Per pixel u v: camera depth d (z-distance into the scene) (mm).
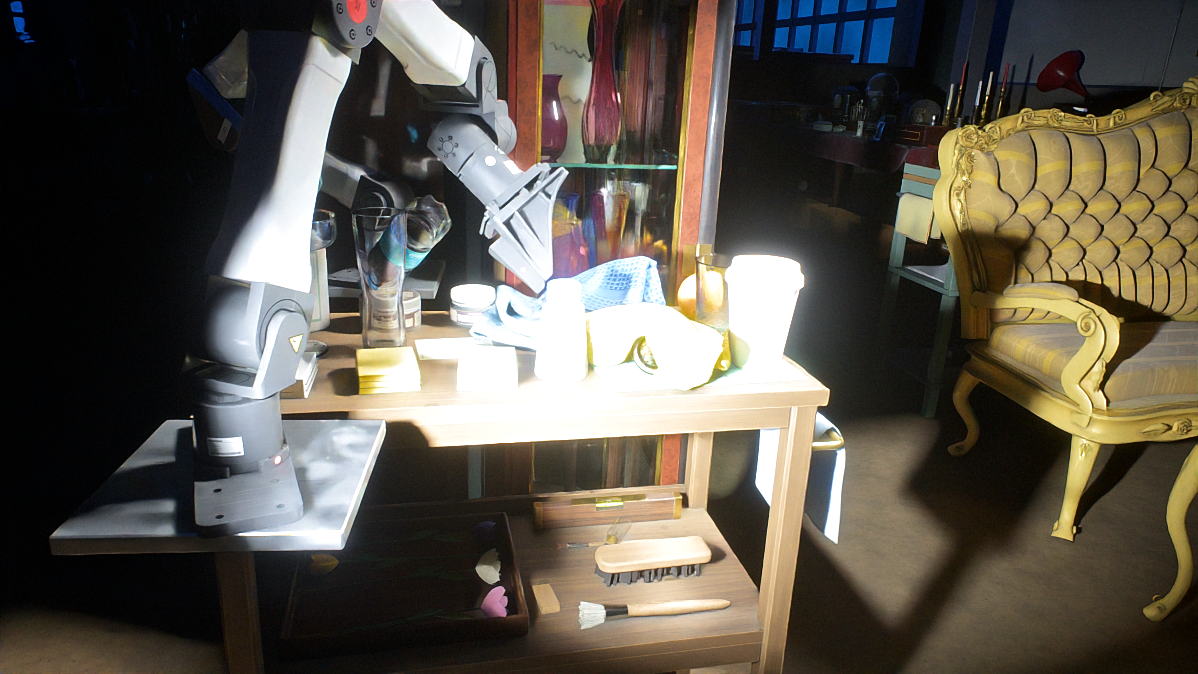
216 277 628
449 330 1074
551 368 911
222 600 856
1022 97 7590
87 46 5699
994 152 2447
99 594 1785
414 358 904
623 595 1088
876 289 4697
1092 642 1780
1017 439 2781
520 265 940
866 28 10406
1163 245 2582
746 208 7362
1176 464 2653
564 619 1036
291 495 604
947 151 2429
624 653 997
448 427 856
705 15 1168
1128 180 2504
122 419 2621
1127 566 2071
